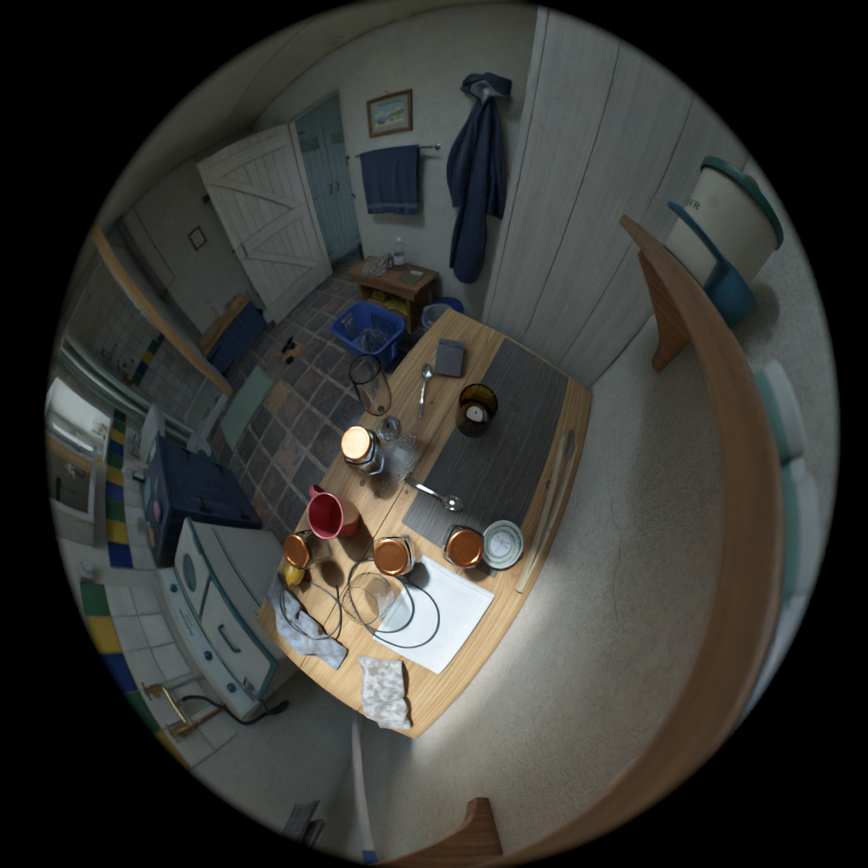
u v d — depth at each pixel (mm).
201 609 284
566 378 580
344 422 1429
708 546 71
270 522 1142
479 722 172
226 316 1312
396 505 447
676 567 102
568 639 194
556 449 503
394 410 521
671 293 61
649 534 170
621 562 197
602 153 104
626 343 407
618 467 315
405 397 534
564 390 564
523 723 119
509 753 80
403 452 486
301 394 1497
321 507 386
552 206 269
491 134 392
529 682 184
